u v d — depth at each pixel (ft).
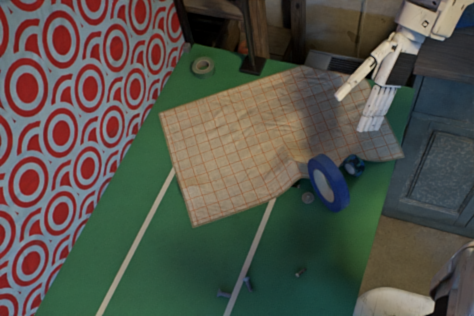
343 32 5.326
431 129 4.335
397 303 4.272
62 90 2.781
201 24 5.435
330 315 2.912
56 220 3.062
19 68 2.431
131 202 3.435
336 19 5.204
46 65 2.605
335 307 2.932
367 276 5.715
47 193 2.906
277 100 3.732
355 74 2.409
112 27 3.066
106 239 3.314
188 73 3.968
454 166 4.634
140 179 3.520
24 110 2.542
